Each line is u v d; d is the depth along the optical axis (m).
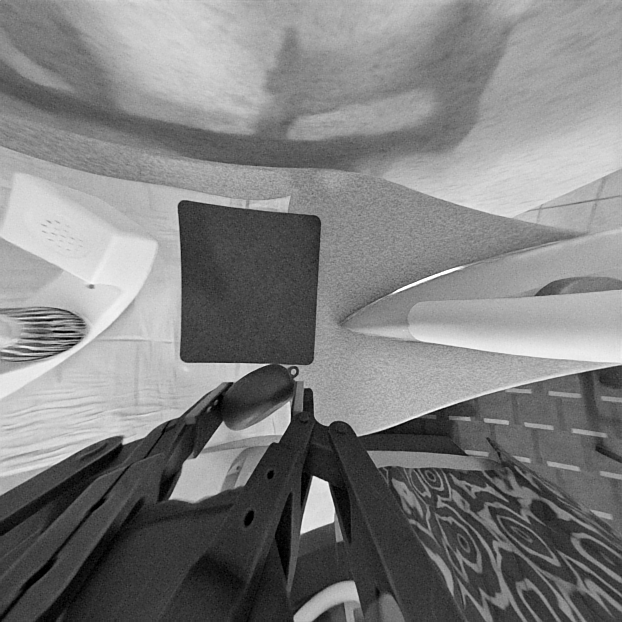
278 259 0.202
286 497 0.054
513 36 0.184
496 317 0.099
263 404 0.100
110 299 0.180
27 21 0.185
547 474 1.168
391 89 0.194
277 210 0.202
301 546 0.231
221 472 0.364
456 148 0.263
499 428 1.150
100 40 0.182
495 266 0.168
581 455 1.167
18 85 0.226
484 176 0.323
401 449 1.023
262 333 0.205
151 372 0.206
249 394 0.099
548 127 0.265
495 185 0.350
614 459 1.131
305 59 0.173
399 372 0.219
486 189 0.357
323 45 0.168
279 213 0.199
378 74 0.184
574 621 0.577
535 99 0.230
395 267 0.212
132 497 0.056
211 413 0.101
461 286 0.158
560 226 1.101
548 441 1.160
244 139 0.231
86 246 0.145
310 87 0.188
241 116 0.210
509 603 0.578
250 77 0.183
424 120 0.223
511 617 0.565
